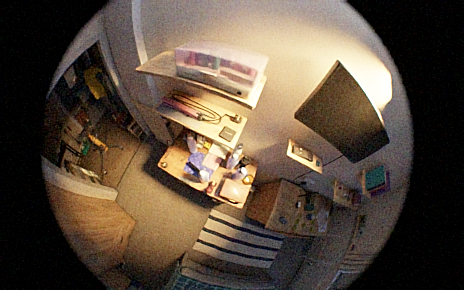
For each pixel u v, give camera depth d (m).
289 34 0.226
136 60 0.471
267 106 0.547
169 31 0.330
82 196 0.507
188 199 1.565
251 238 1.419
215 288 0.592
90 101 1.806
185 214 1.458
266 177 1.358
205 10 0.224
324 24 0.117
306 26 0.166
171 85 0.683
